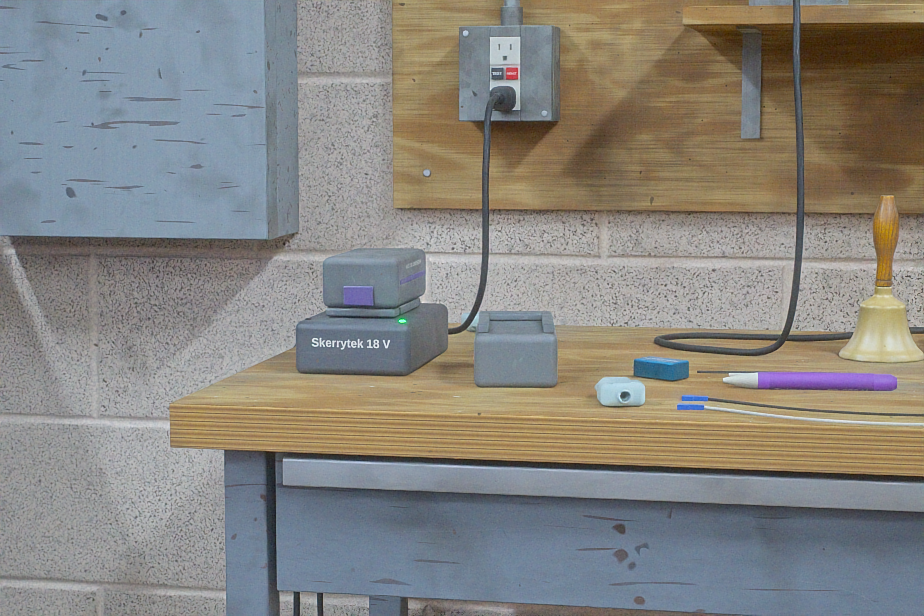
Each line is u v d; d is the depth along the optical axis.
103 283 2.217
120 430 2.232
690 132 2.041
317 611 2.112
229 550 1.605
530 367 1.640
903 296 2.032
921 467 1.445
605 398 1.538
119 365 2.224
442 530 1.565
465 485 1.530
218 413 1.556
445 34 2.083
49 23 2.062
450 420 1.517
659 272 2.083
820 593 1.507
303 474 1.557
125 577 2.251
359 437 1.534
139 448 2.230
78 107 2.066
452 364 1.791
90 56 2.057
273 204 2.058
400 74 2.098
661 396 1.597
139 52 2.045
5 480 2.269
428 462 1.536
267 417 1.548
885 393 1.612
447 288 2.133
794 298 1.812
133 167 2.061
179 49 2.036
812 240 2.045
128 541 2.245
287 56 2.098
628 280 2.091
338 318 1.744
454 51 2.083
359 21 2.120
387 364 1.710
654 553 1.531
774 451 1.467
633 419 1.488
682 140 2.043
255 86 2.023
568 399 1.582
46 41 2.065
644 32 2.039
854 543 1.497
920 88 1.987
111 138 2.062
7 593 2.285
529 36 2.004
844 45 1.998
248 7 2.015
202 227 2.052
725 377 1.705
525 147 2.079
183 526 2.229
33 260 2.232
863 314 1.822
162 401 2.218
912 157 1.996
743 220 2.058
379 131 2.129
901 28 1.962
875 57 1.993
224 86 2.030
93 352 2.231
